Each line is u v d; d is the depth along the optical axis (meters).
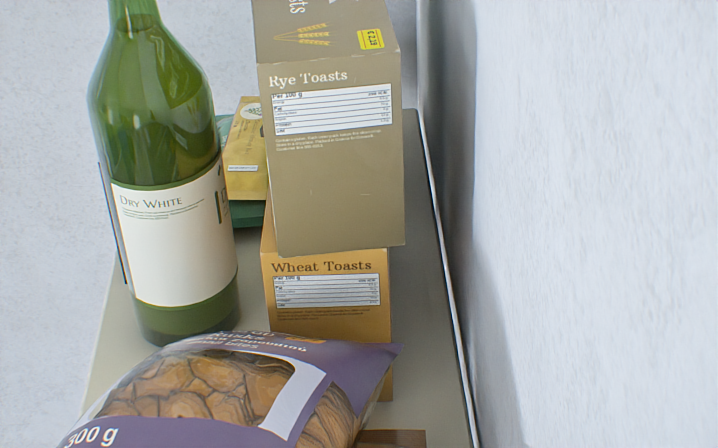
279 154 0.572
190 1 0.981
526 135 0.427
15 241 1.131
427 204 0.860
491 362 0.589
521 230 0.455
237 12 0.990
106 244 1.139
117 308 0.775
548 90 0.375
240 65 1.022
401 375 0.709
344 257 0.621
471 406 0.713
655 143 0.249
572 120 0.339
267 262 0.623
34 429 1.297
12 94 1.029
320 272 0.627
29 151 1.067
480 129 0.573
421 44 0.957
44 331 1.206
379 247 0.618
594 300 0.323
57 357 1.230
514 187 0.467
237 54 1.015
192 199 0.667
